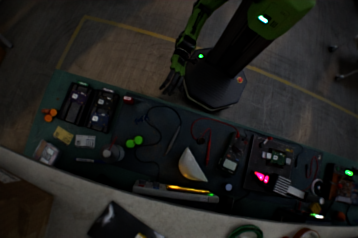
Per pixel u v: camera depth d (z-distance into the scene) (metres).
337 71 2.084
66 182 0.328
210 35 1.805
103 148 0.583
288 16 0.580
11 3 1.491
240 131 0.850
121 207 0.336
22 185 0.279
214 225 0.363
